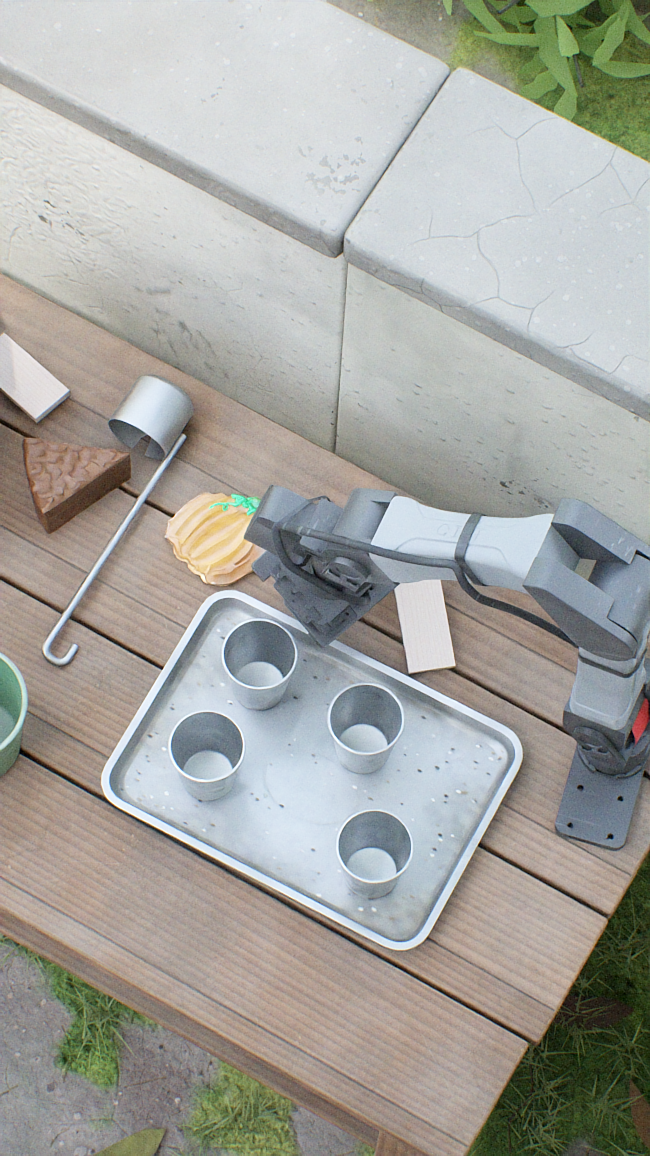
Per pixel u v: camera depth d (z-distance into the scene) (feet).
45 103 9.543
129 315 10.847
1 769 9.561
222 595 9.829
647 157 13.462
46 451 9.838
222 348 10.655
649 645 9.898
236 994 9.425
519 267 9.228
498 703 9.806
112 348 10.220
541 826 9.659
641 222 9.299
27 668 9.791
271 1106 11.811
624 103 13.565
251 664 9.802
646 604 8.553
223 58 9.493
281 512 9.058
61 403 10.139
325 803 9.653
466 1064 9.370
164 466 9.995
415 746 9.734
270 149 9.381
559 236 9.272
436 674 9.834
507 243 9.256
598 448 9.705
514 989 9.461
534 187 9.330
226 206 9.645
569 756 9.748
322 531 8.908
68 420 10.117
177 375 10.192
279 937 9.496
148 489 9.962
